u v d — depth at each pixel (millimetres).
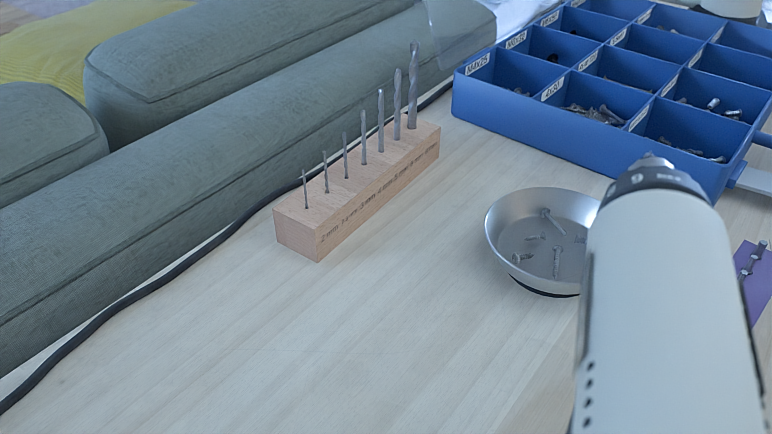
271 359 384
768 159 565
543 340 396
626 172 226
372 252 462
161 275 442
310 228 433
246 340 396
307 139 618
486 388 367
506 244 450
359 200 470
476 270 447
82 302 462
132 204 496
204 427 346
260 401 360
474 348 391
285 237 460
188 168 534
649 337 155
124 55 625
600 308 175
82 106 587
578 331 187
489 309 417
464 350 390
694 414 135
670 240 181
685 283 167
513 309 418
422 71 749
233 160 559
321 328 404
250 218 494
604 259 190
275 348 391
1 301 423
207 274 443
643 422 137
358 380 372
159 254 508
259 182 577
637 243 185
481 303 422
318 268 448
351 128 665
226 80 665
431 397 362
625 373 150
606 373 154
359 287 433
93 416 351
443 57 779
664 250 178
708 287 167
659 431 133
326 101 642
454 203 510
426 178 538
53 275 447
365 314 414
